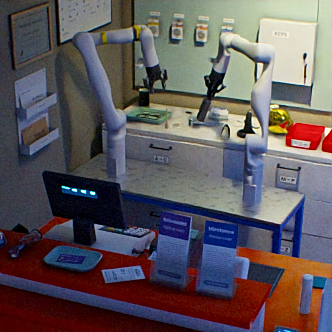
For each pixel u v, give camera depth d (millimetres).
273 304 2537
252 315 2142
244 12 4004
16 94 3404
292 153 3790
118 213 2645
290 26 3873
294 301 2557
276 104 4194
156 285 2273
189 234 2223
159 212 4196
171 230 2241
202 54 4191
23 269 2335
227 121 4189
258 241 4059
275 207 3577
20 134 3500
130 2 4224
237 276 2424
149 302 2208
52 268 2346
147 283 2282
